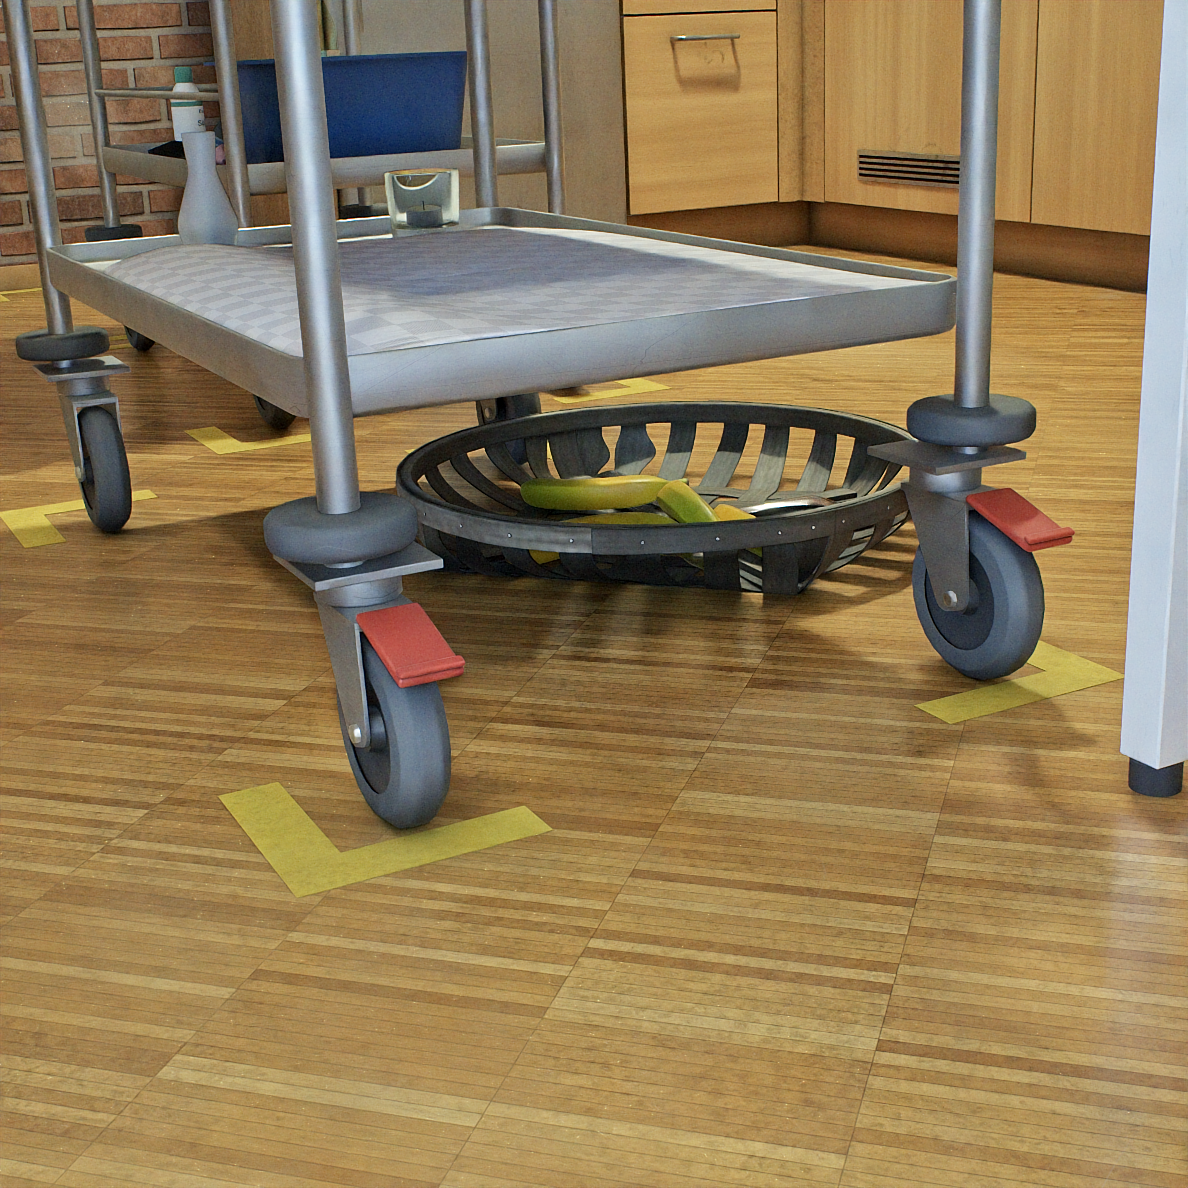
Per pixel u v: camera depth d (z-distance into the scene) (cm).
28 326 306.2
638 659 130.0
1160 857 96.0
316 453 98.4
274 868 99.1
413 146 227.9
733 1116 74.7
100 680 130.4
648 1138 73.5
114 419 167.6
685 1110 75.3
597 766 111.2
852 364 239.8
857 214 360.5
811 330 114.3
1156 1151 71.3
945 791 105.4
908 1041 79.7
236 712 122.9
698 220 363.2
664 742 114.5
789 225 374.1
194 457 201.2
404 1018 83.3
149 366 261.5
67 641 139.4
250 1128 75.3
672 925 91.0
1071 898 92.0
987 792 105.1
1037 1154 71.4
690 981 85.5
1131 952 86.4
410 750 97.2
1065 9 288.9
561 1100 76.4
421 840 101.8
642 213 349.8
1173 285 94.3
